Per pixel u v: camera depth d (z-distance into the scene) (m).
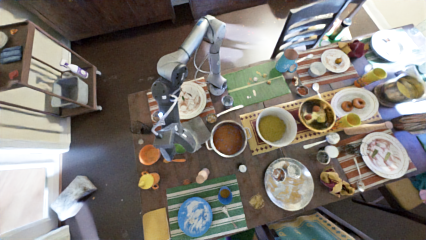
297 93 0.870
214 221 0.717
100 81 1.797
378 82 0.912
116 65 1.857
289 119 0.778
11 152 1.191
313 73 0.883
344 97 0.880
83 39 1.976
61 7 1.477
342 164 0.781
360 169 0.773
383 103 0.863
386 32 0.970
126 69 1.839
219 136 0.790
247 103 0.883
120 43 1.950
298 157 0.795
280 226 0.807
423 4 1.571
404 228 1.341
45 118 1.441
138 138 0.835
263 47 1.904
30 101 1.356
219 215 0.723
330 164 0.783
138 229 1.365
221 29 0.444
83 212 1.410
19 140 1.191
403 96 0.770
